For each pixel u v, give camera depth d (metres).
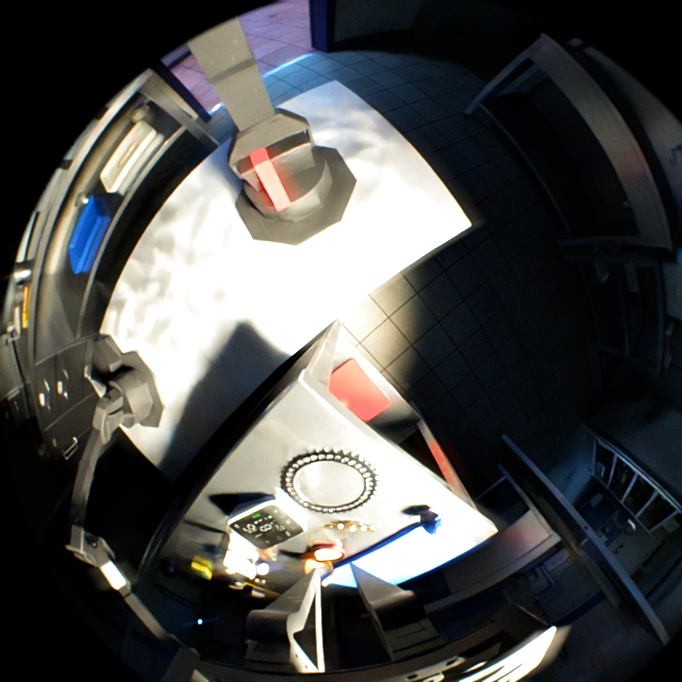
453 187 0.902
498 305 1.201
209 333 0.334
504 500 1.688
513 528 1.175
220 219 0.260
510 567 0.954
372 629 1.018
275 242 0.297
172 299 0.289
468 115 0.662
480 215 0.982
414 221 0.329
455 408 1.413
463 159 0.830
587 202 0.799
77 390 0.392
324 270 0.338
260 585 0.489
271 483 0.302
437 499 0.378
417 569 0.493
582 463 2.284
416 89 0.565
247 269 0.310
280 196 0.205
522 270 1.138
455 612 0.922
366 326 1.128
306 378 0.267
